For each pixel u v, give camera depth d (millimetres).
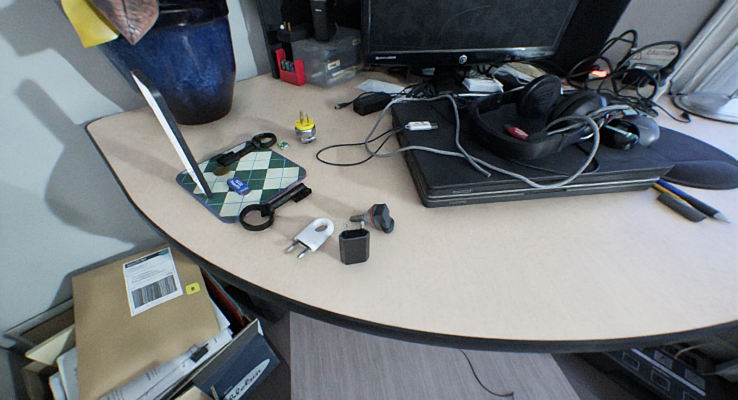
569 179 387
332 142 534
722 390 823
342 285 318
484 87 682
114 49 432
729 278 335
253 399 852
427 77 789
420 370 913
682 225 394
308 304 300
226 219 383
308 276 325
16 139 542
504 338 278
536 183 394
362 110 601
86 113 586
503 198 411
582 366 935
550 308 301
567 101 406
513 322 290
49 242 653
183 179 443
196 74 485
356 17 844
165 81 472
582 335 282
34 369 640
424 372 909
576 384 898
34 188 591
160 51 438
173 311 660
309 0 715
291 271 330
